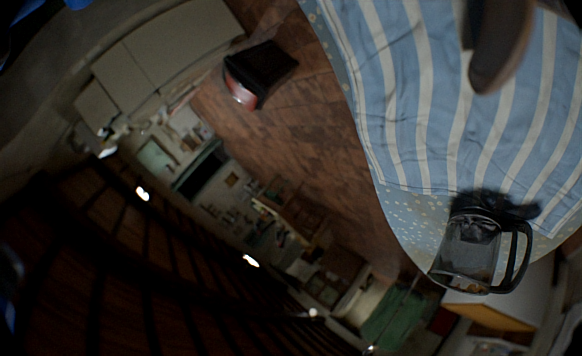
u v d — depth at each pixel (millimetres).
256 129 2721
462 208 186
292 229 3159
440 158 168
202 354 953
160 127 3911
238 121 2938
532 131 57
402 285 1556
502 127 84
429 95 128
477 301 526
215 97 2746
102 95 666
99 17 343
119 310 705
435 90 120
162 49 823
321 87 1283
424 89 127
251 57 1066
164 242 2445
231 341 1399
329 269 5126
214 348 1166
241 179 5950
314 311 3815
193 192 10050
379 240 2959
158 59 832
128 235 1660
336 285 5041
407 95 146
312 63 1140
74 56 337
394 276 4364
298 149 2356
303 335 2675
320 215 4196
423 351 2354
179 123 3927
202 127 4695
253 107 1169
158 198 3956
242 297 2836
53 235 491
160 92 922
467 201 172
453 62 88
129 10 470
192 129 4516
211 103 3097
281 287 5493
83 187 1278
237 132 3428
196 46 973
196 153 4780
